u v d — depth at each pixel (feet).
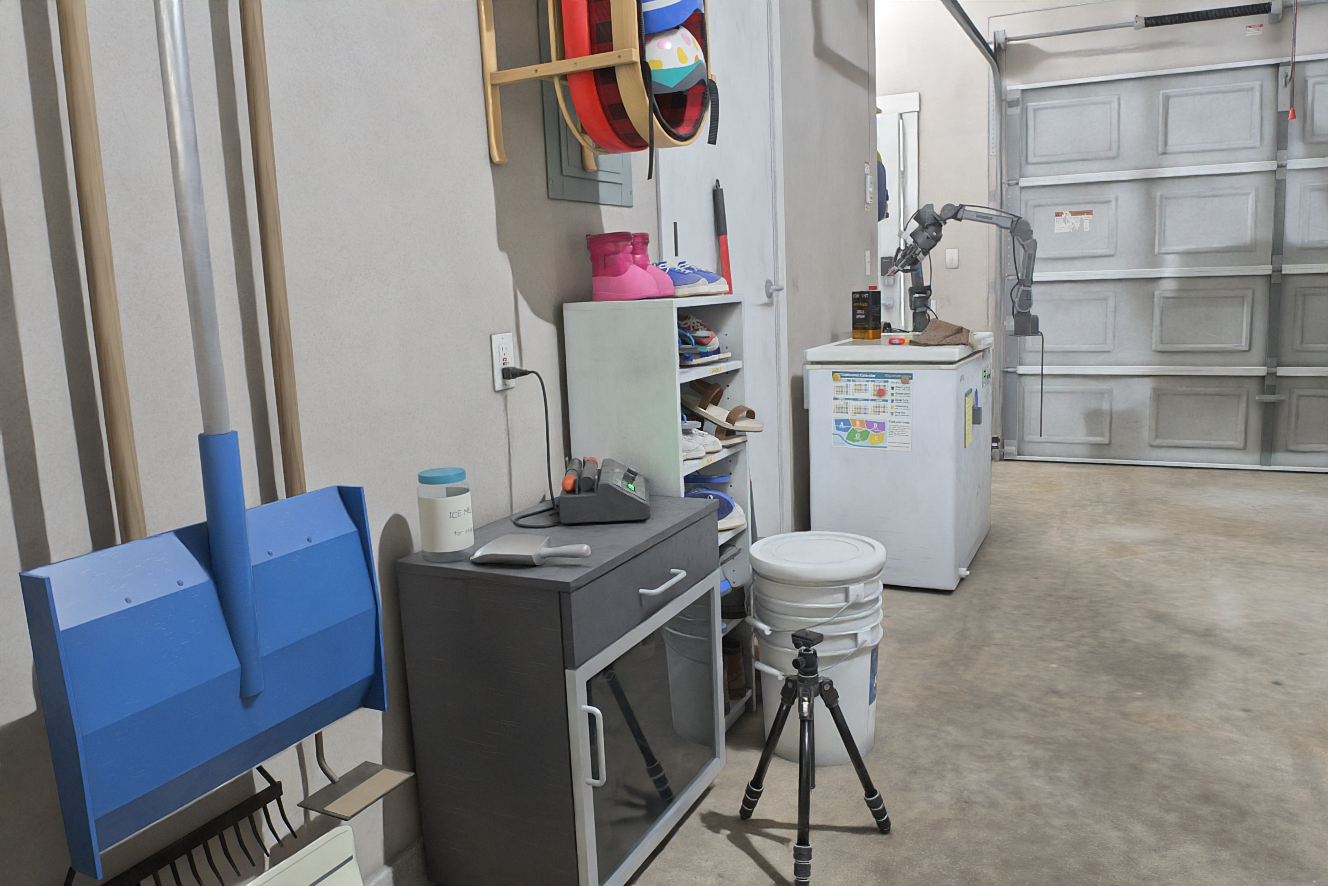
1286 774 6.830
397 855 5.688
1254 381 16.694
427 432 5.831
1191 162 16.568
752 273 10.546
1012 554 12.546
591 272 7.490
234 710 3.741
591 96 5.994
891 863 6.057
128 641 3.340
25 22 3.610
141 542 3.515
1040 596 10.889
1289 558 11.804
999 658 9.204
